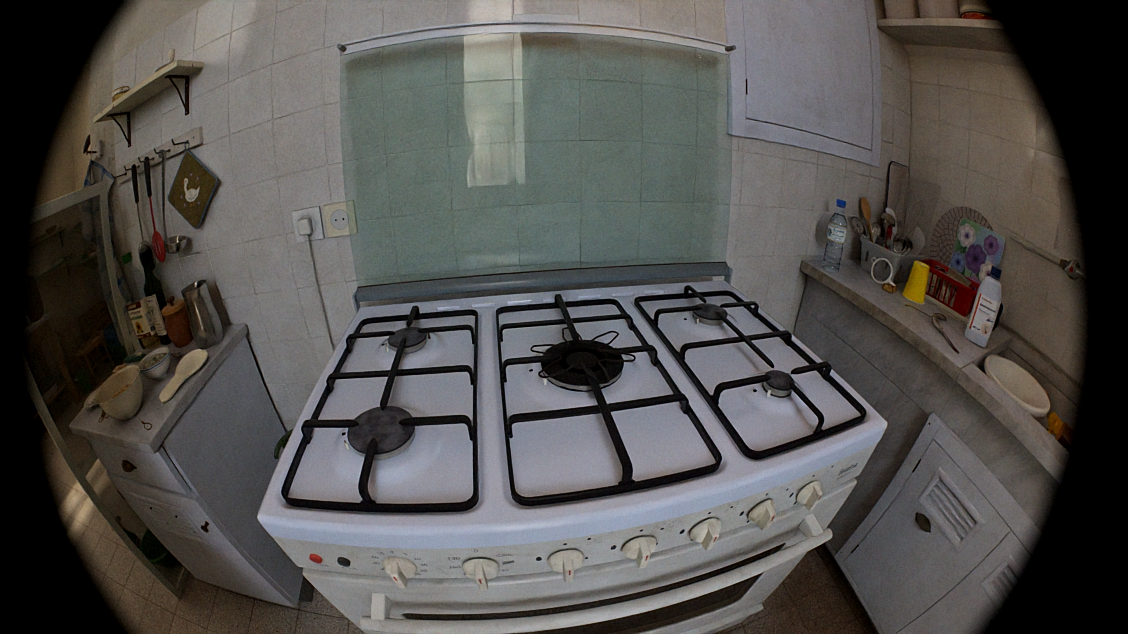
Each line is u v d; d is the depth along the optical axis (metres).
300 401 1.067
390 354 0.672
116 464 0.477
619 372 0.594
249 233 0.825
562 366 0.630
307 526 0.342
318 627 0.821
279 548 0.848
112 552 0.633
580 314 0.823
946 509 0.502
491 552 0.394
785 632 0.798
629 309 0.825
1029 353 0.508
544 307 0.844
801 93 0.871
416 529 0.361
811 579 0.954
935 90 0.755
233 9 0.528
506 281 0.867
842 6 0.729
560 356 0.610
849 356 0.967
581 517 0.384
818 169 0.992
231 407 0.799
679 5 0.745
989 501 0.371
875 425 0.450
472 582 0.421
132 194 0.650
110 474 0.490
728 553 0.493
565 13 0.735
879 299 0.845
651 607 0.417
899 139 0.972
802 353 0.646
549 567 0.426
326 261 0.905
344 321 0.983
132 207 0.667
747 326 0.763
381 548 0.372
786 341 0.689
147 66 0.489
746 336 0.665
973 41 0.431
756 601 0.699
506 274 0.876
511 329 0.769
